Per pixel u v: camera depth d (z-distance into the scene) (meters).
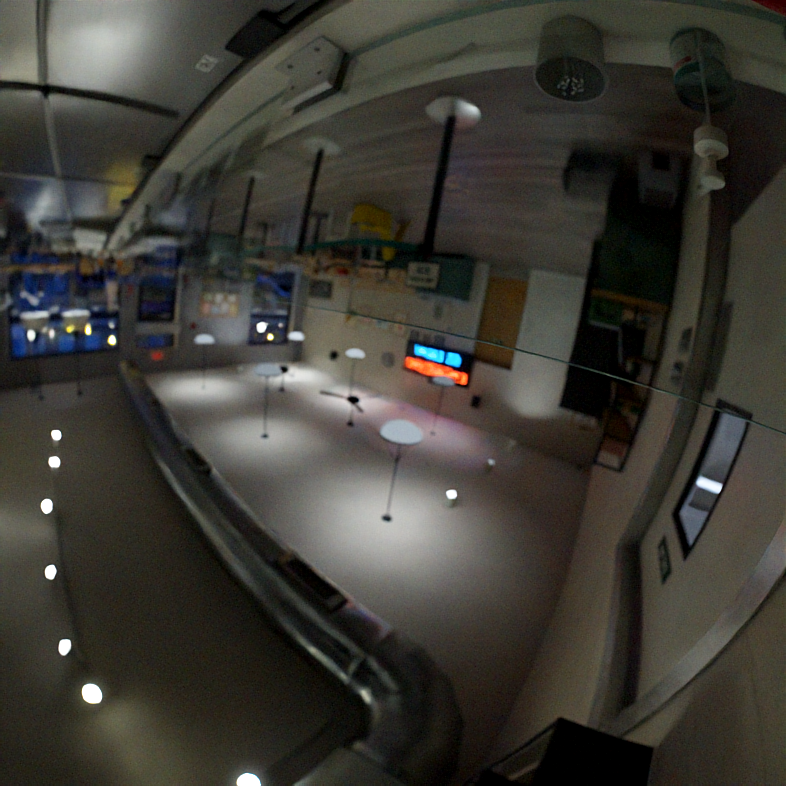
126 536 1.928
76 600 1.161
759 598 0.223
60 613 0.996
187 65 0.261
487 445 5.757
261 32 0.221
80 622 1.042
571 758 0.243
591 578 1.484
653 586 0.770
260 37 0.231
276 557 1.770
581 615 1.260
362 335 8.167
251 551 1.775
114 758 0.440
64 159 0.420
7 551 1.055
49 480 1.998
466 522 3.376
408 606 2.144
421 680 1.148
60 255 2.114
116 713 0.680
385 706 1.023
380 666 1.213
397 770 0.692
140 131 0.425
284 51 0.265
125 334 5.275
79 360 4.480
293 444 4.432
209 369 7.184
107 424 3.457
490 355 6.375
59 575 1.157
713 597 0.415
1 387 2.988
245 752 0.829
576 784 0.197
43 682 0.529
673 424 1.049
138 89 0.279
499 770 0.694
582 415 3.293
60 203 0.749
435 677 1.189
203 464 2.519
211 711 0.984
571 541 3.187
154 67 0.239
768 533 0.327
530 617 2.118
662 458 1.082
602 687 0.547
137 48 0.182
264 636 1.606
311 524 2.884
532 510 3.780
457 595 2.319
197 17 0.169
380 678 1.159
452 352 6.733
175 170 0.669
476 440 5.915
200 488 2.221
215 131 0.481
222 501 2.139
